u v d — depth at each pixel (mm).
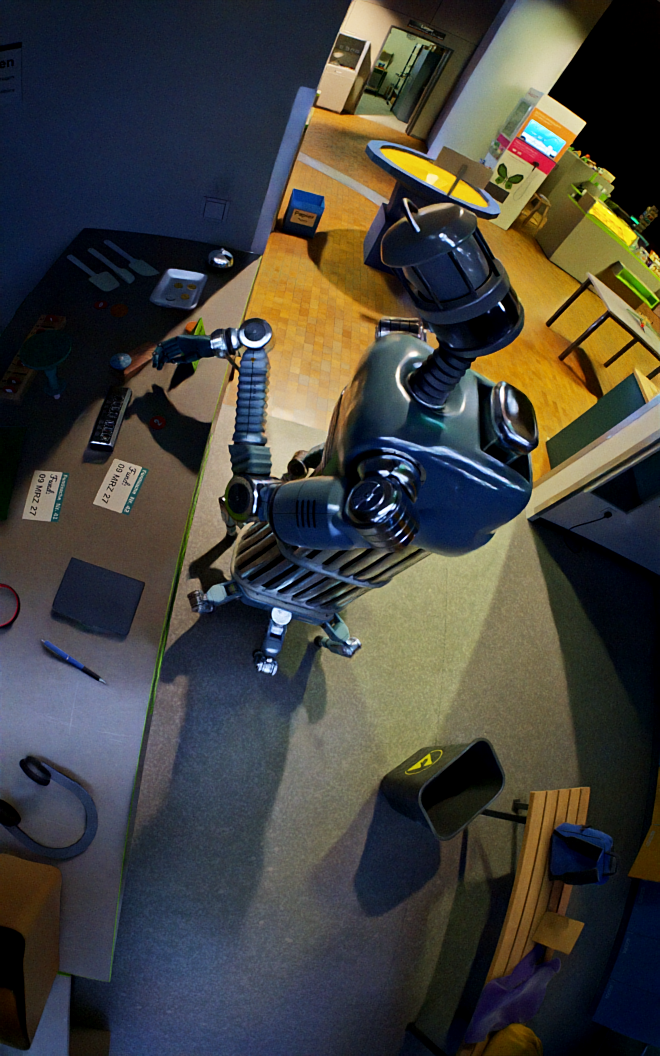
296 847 1546
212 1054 1173
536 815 1313
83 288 941
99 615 734
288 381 2130
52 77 490
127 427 854
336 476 696
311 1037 1274
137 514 810
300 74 526
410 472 632
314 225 2500
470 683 1894
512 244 3661
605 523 2066
